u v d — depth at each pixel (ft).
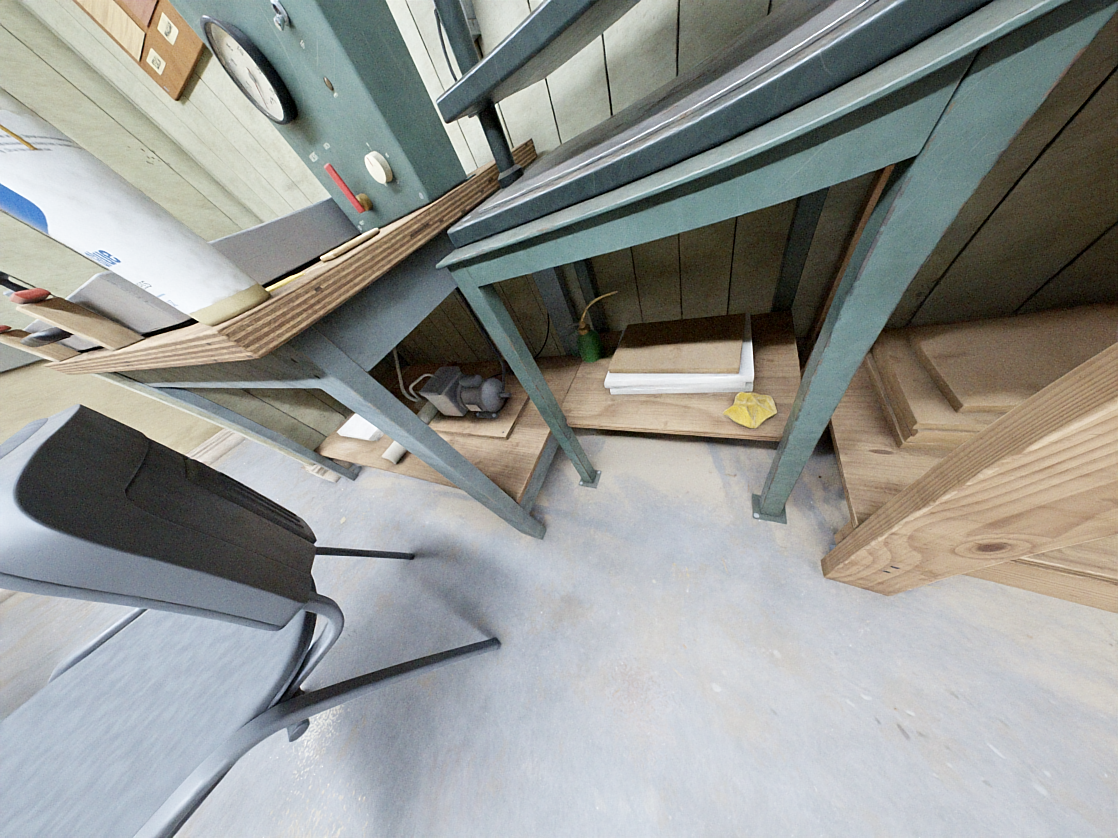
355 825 2.214
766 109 0.854
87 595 0.959
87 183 0.841
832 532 2.213
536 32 0.958
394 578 3.380
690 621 2.163
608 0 0.977
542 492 3.393
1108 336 1.626
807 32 0.853
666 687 1.998
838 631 1.905
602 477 3.226
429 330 4.970
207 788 1.211
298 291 1.113
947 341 1.844
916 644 1.800
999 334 1.779
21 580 0.898
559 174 1.175
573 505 3.133
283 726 1.337
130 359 1.738
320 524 4.549
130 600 1.009
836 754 1.666
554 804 1.889
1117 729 1.572
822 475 2.472
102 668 1.852
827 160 0.805
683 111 0.950
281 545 1.513
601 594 2.483
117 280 1.321
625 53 1.946
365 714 2.600
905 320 2.568
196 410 3.920
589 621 2.390
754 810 1.648
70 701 1.788
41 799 1.527
